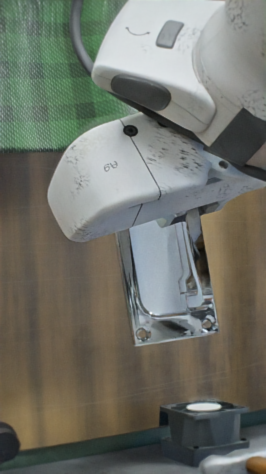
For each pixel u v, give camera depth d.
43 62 0.785
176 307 0.709
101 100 0.792
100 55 0.526
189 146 0.568
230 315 1.043
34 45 0.780
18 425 0.909
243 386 1.053
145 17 0.536
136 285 0.689
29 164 0.915
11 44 0.759
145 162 0.557
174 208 0.615
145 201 0.555
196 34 0.527
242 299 1.052
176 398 1.006
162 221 0.670
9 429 0.521
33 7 0.778
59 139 0.789
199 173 0.562
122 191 0.548
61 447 0.954
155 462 0.932
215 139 0.528
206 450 0.912
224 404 0.967
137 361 0.980
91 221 0.565
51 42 0.790
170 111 0.531
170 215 0.653
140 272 0.704
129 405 0.975
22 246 0.911
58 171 0.580
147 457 0.952
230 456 0.865
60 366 0.933
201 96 0.507
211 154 0.579
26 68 0.773
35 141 0.774
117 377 0.967
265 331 1.069
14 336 0.907
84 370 0.947
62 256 0.934
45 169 0.924
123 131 0.563
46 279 0.925
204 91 0.508
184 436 0.921
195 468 0.905
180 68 0.516
